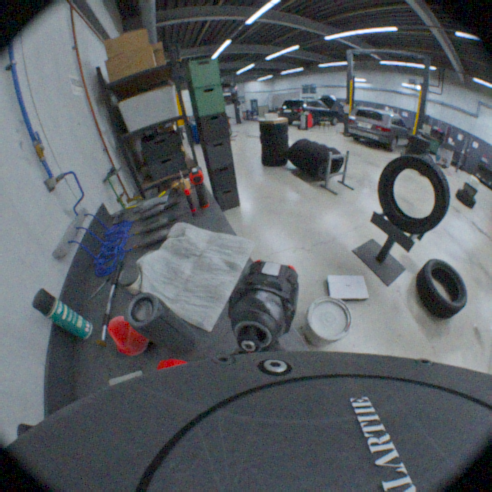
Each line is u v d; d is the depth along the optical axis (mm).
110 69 749
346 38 3096
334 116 8188
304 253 1713
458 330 765
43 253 373
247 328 130
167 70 1085
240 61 7892
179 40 3646
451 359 642
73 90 523
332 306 1046
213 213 763
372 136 4209
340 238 1797
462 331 737
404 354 855
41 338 257
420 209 2033
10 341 146
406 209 2060
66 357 299
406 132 4379
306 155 2621
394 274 1348
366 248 1630
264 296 143
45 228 402
